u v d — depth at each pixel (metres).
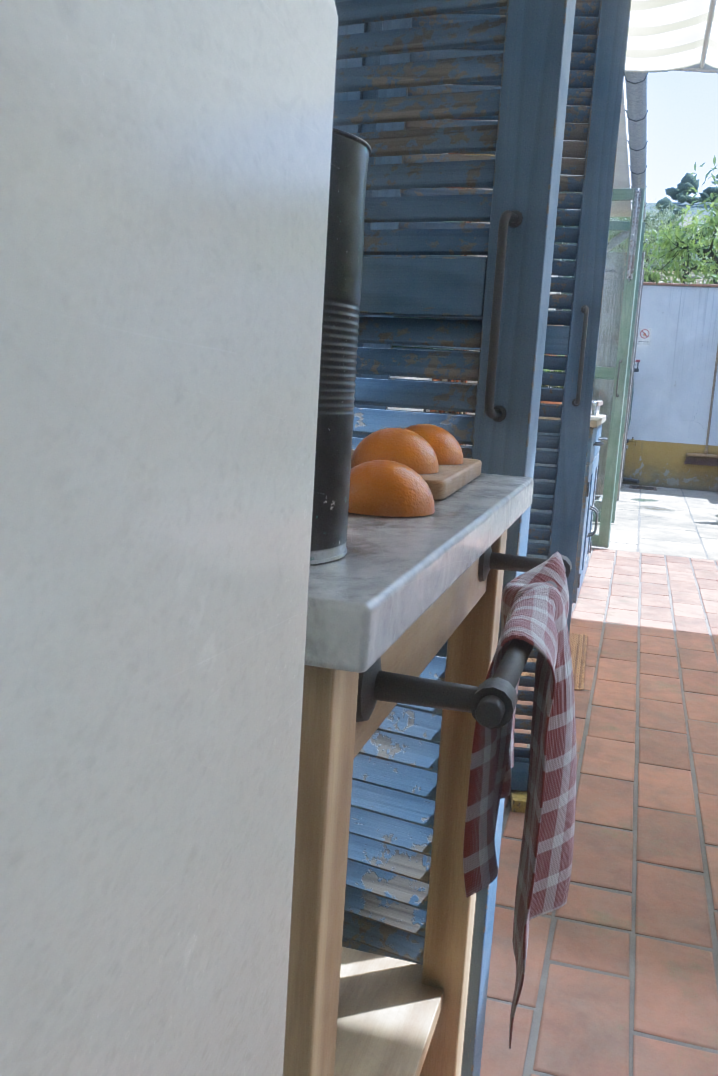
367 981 1.022
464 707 0.495
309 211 0.301
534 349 1.005
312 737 0.430
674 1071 1.378
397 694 0.503
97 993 0.220
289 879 0.351
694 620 4.139
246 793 0.300
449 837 0.991
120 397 0.203
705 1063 1.399
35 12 0.164
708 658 3.553
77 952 0.210
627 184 8.408
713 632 3.950
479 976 1.120
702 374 9.652
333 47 0.306
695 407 9.713
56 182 0.174
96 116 0.184
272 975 0.344
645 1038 1.444
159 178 0.210
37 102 0.167
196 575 0.248
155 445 0.220
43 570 0.183
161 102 0.207
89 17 0.179
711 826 2.168
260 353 0.274
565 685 0.704
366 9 1.054
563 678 0.702
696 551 5.971
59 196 0.176
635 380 9.840
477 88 2.049
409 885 1.166
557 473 2.148
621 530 6.665
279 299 0.284
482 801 0.604
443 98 1.034
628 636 3.803
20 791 0.183
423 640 0.663
